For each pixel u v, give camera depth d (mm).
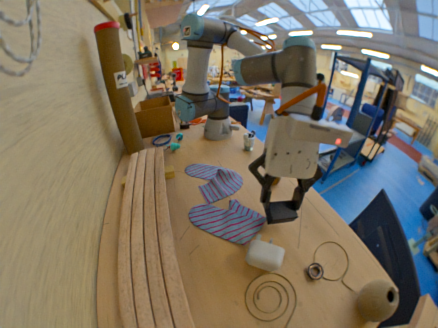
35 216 104
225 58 12425
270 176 243
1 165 60
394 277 334
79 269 153
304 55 166
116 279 188
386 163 1917
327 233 255
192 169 435
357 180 1595
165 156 497
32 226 94
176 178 407
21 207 83
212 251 248
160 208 282
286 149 218
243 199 346
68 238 157
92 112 320
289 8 5111
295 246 244
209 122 558
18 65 64
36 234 96
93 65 308
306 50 163
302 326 128
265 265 193
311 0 3666
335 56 944
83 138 269
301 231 268
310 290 173
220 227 285
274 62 201
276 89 2588
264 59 211
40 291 64
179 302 151
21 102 87
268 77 228
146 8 976
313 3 3793
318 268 196
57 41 132
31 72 93
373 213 727
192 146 546
